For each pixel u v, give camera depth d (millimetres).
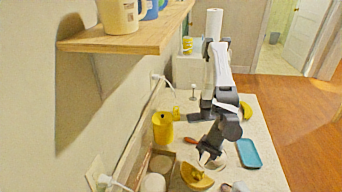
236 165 729
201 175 644
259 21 2868
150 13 485
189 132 889
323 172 1678
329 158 1801
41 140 343
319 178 1631
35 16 312
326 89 2836
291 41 3621
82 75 443
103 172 569
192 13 2984
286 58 3761
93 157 518
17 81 291
